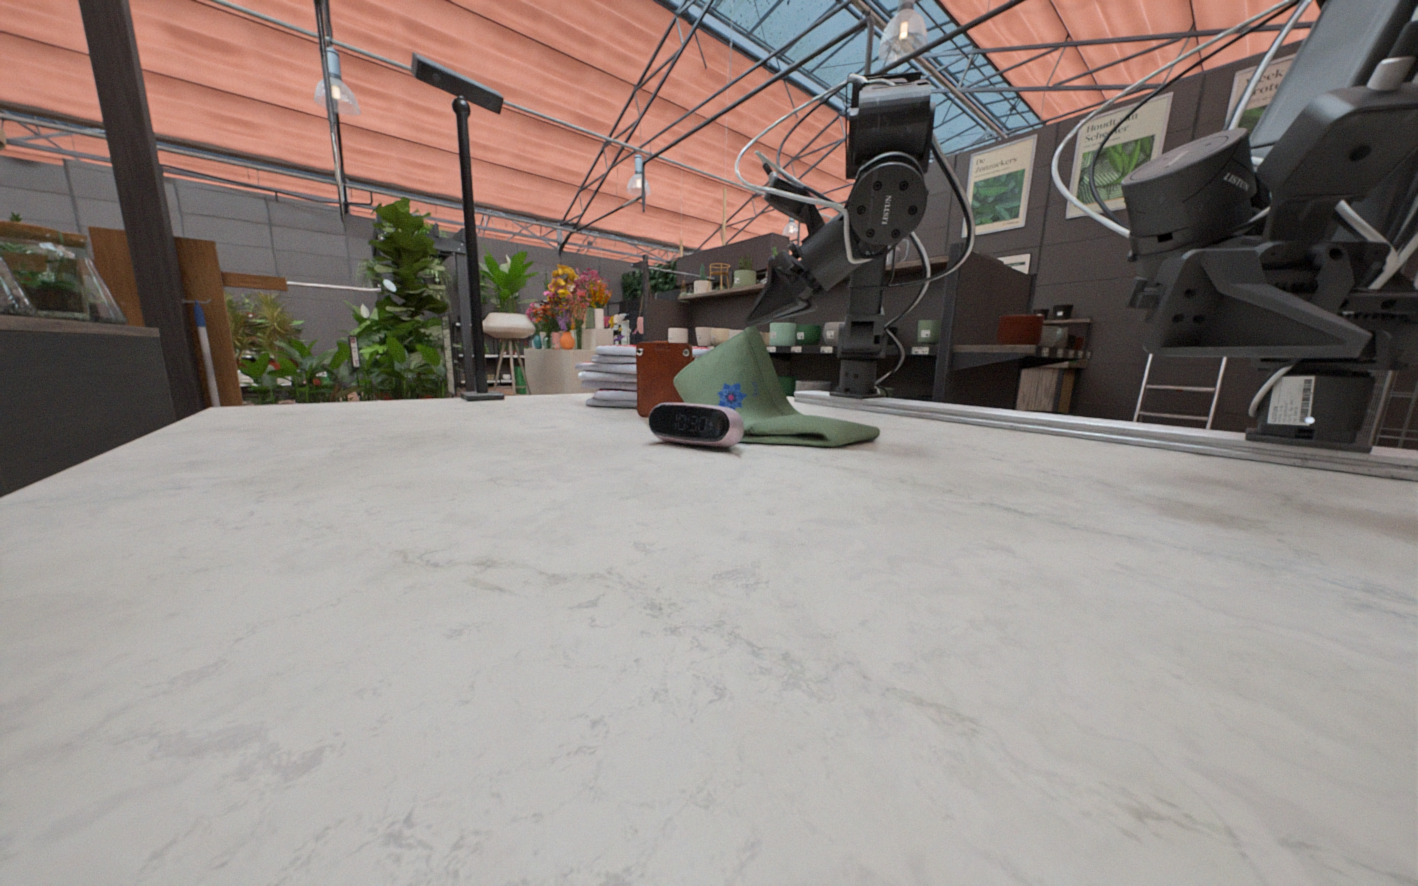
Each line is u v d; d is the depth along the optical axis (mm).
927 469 361
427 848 79
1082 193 4312
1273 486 336
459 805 87
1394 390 3113
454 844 80
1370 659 137
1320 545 225
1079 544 219
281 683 117
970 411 617
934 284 2163
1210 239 302
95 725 103
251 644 132
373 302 8532
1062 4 5486
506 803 87
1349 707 118
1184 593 175
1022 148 4652
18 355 841
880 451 427
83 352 1042
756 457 389
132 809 85
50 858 76
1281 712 115
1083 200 4311
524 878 75
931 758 100
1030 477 344
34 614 143
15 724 102
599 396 689
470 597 159
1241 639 146
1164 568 196
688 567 186
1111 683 124
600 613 151
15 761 93
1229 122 365
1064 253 4469
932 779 95
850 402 772
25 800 86
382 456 359
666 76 6727
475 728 104
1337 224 314
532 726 105
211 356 1884
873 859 79
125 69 1584
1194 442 455
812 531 227
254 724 104
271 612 147
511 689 117
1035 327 1586
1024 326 1588
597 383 713
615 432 492
